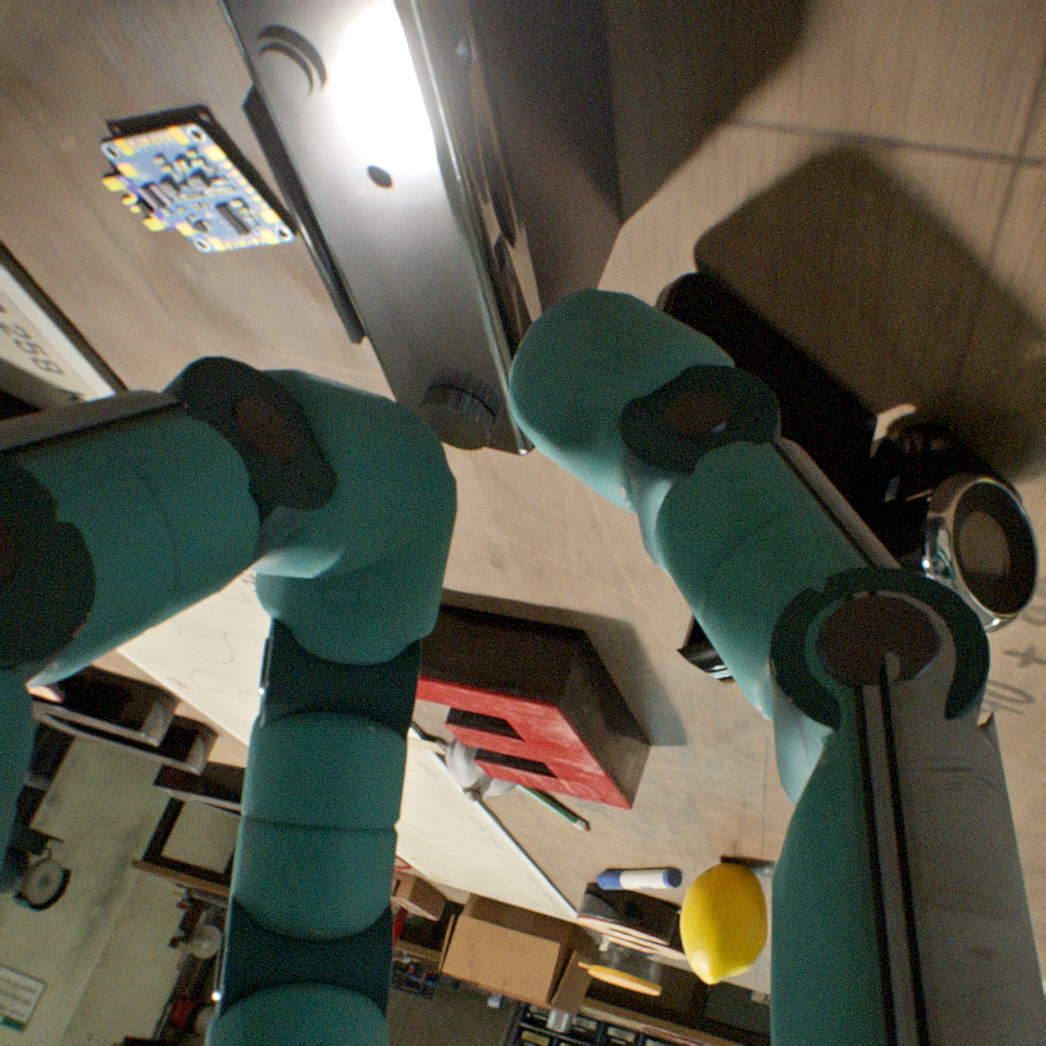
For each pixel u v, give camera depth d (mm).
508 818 928
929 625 86
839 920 74
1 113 263
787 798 616
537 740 508
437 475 115
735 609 95
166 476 82
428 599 121
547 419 118
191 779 1117
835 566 92
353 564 111
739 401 107
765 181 214
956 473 257
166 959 3507
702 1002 2768
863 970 71
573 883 1168
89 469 77
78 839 3784
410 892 1540
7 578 66
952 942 71
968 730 82
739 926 775
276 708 117
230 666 694
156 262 303
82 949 3630
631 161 219
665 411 108
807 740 87
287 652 116
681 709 527
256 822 118
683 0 183
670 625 434
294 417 101
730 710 507
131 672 827
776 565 94
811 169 208
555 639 467
